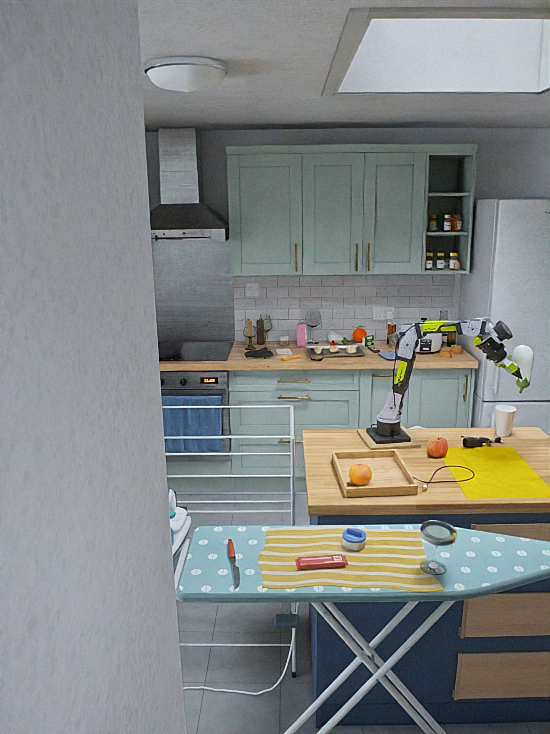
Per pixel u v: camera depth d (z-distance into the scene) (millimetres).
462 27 2458
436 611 1631
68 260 286
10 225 224
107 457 346
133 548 402
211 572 1596
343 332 4145
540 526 1889
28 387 240
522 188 3877
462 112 3147
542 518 1889
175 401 3580
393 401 2317
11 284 225
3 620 214
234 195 3604
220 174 3888
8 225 223
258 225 3656
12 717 218
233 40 1725
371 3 1412
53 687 259
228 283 4068
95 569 321
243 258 3711
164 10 1441
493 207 3331
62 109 277
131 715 387
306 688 2313
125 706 373
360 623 2003
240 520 3586
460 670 2043
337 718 1728
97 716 318
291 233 3658
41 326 253
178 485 3914
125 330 388
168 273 4057
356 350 3855
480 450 2276
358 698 1706
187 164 3665
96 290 329
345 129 3802
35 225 247
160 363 3612
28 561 237
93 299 323
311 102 2816
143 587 427
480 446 2314
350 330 4140
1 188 217
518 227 3267
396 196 3597
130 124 402
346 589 1515
